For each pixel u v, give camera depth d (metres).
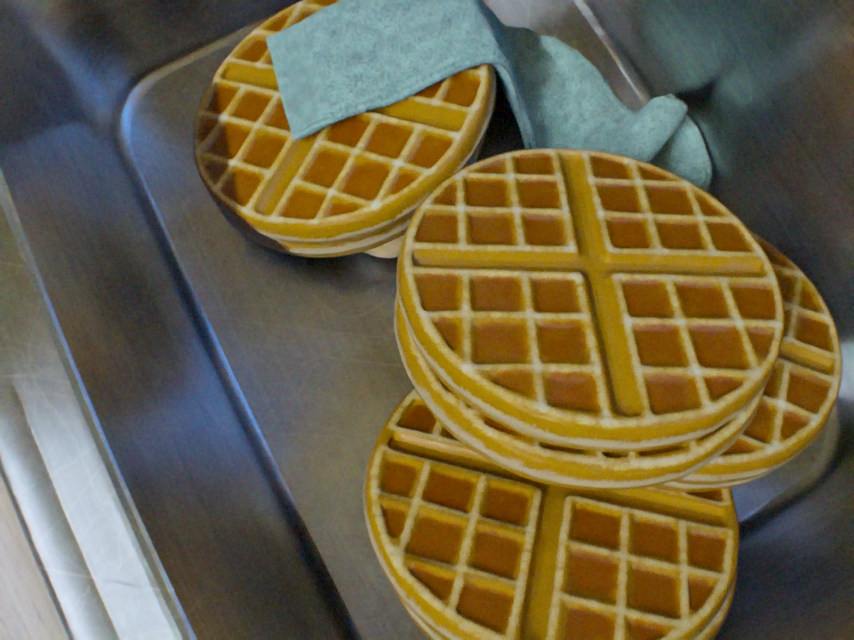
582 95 0.431
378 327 0.410
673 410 0.256
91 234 0.310
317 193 0.348
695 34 0.376
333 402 0.400
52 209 0.279
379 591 0.379
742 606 0.304
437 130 0.345
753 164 0.383
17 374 0.229
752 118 0.366
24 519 0.218
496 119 0.439
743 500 0.391
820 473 0.393
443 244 0.307
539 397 0.256
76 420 0.226
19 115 0.291
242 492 0.333
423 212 0.321
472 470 0.315
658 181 0.343
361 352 0.407
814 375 0.313
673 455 0.264
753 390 0.263
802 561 0.312
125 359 0.278
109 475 0.223
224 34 0.445
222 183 0.364
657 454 0.264
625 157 0.355
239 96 0.389
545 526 0.298
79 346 0.243
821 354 0.321
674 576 0.279
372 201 0.337
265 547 0.323
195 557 0.247
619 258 0.309
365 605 0.377
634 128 0.401
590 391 0.261
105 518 0.220
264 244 0.377
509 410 0.257
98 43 0.393
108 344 0.269
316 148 0.359
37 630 0.214
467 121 0.343
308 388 0.402
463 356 0.267
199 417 0.329
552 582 0.274
